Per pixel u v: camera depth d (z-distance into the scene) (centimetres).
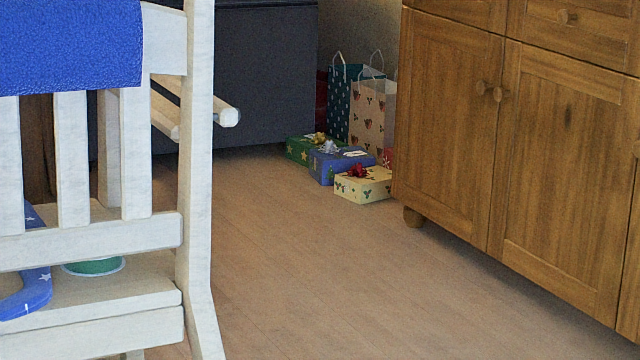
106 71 106.7
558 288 241.0
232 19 339.5
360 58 395.1
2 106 105.5
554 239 241.2
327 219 305.6
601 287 228.2
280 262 275.0
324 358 227.1
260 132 355.3
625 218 219.5
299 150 351.8
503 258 258.2
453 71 269.1
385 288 262.1
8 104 105.7
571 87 229.7
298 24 349.8
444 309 252.0
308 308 249.9
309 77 357.1
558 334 241.8
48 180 315.4
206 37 110.8
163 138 341.2
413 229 300.5
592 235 229.7
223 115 115.5
